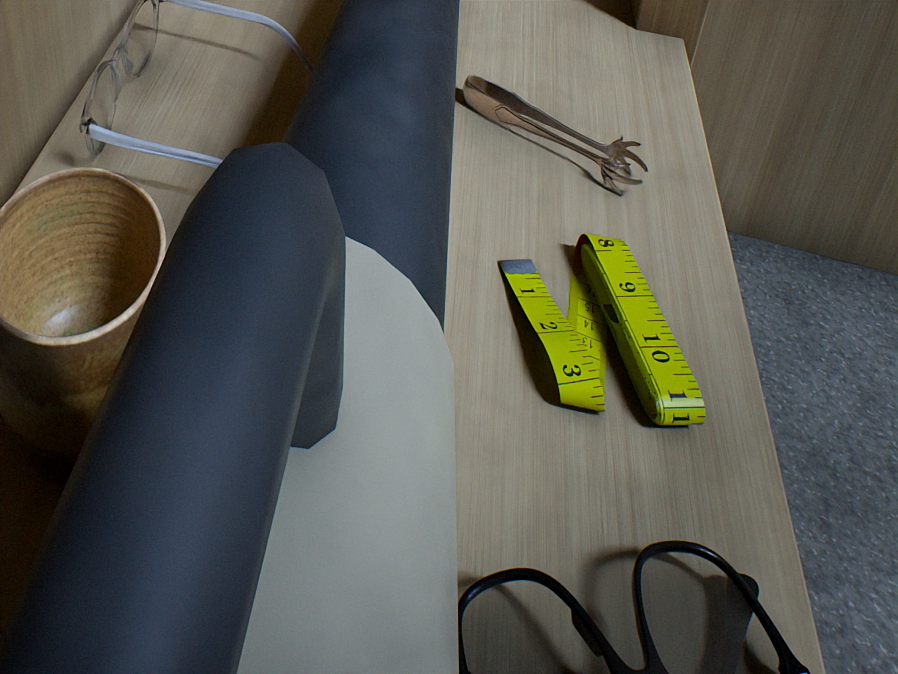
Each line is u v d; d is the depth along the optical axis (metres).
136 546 0.102
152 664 0.094
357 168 0.310
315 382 0.193
